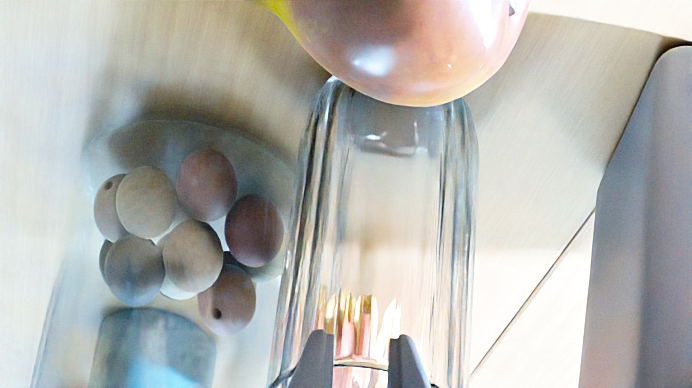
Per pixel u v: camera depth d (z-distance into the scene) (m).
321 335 0.151
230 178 0.469
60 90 0.467
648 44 0.411
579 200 0.484
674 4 0.395
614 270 0.418
